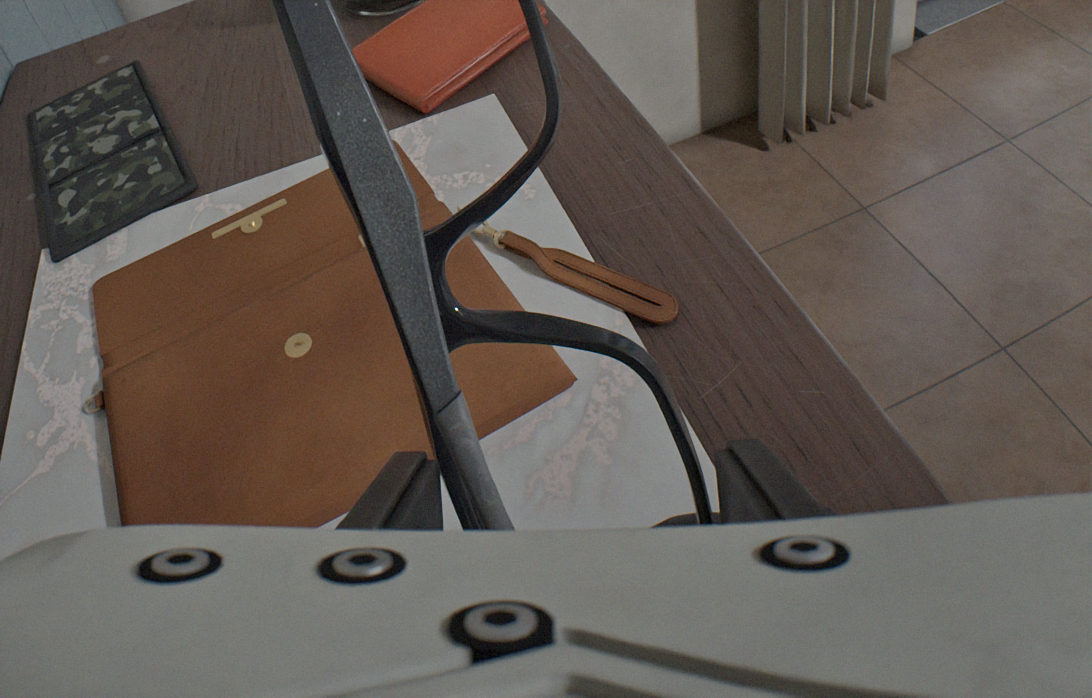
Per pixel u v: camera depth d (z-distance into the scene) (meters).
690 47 1.334
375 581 0.050
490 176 0.399
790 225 1.203
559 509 0.253
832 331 1.033
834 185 1.237
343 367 0.311
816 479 0.235
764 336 0.284
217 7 0.659
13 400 0.361
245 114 0.515
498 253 0.356
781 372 0.270
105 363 0.363
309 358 0.320
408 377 0.299
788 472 0.095
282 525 0.267
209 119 0.522
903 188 1.185
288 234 0.402
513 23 0.491
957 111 1.271
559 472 0.264
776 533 0.051
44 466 0.325
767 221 1.224
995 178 1.135
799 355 0.273
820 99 1.302
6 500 0.314
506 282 0.341
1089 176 1.069
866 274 1.086
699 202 0.348
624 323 0.306
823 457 0.240
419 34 0.511
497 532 0.058
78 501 0.306
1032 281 0.975
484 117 0.439
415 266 0.104
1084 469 0.752
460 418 0.099
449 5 0.531
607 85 0.435
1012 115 1.220
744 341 0.285
